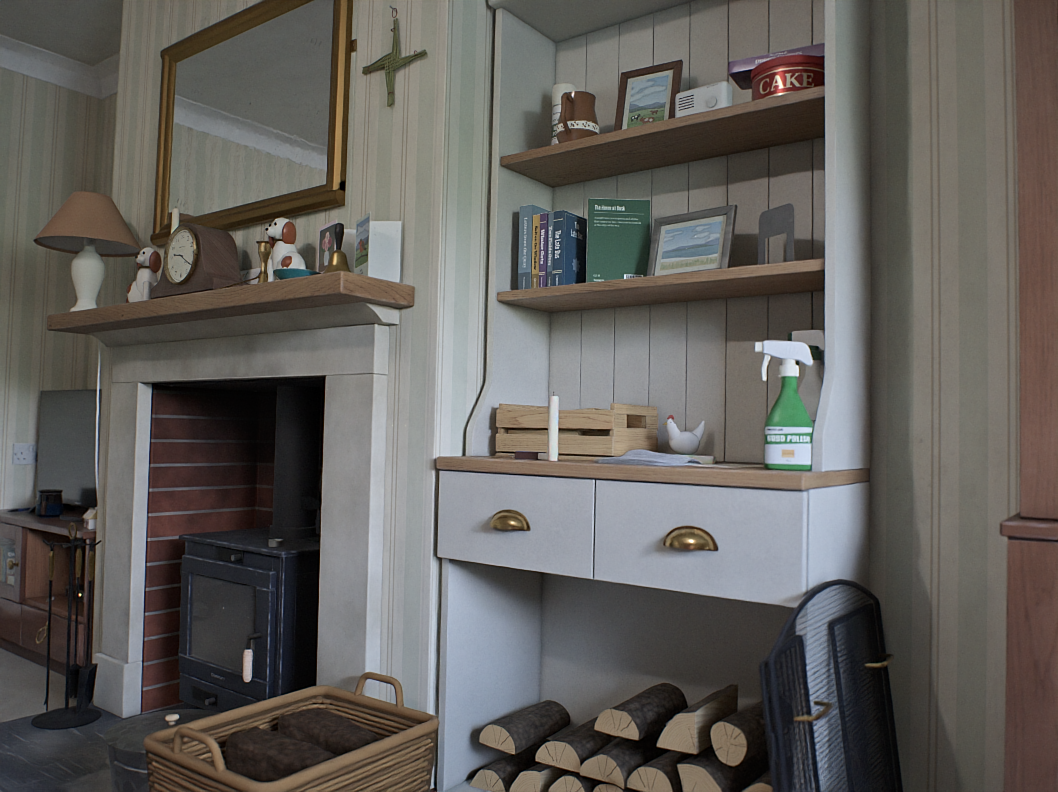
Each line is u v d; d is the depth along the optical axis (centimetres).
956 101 161.4
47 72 348.2
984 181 157.8
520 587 202.3
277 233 202.3
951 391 159.7
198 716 181.3
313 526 243.0
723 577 142.5
